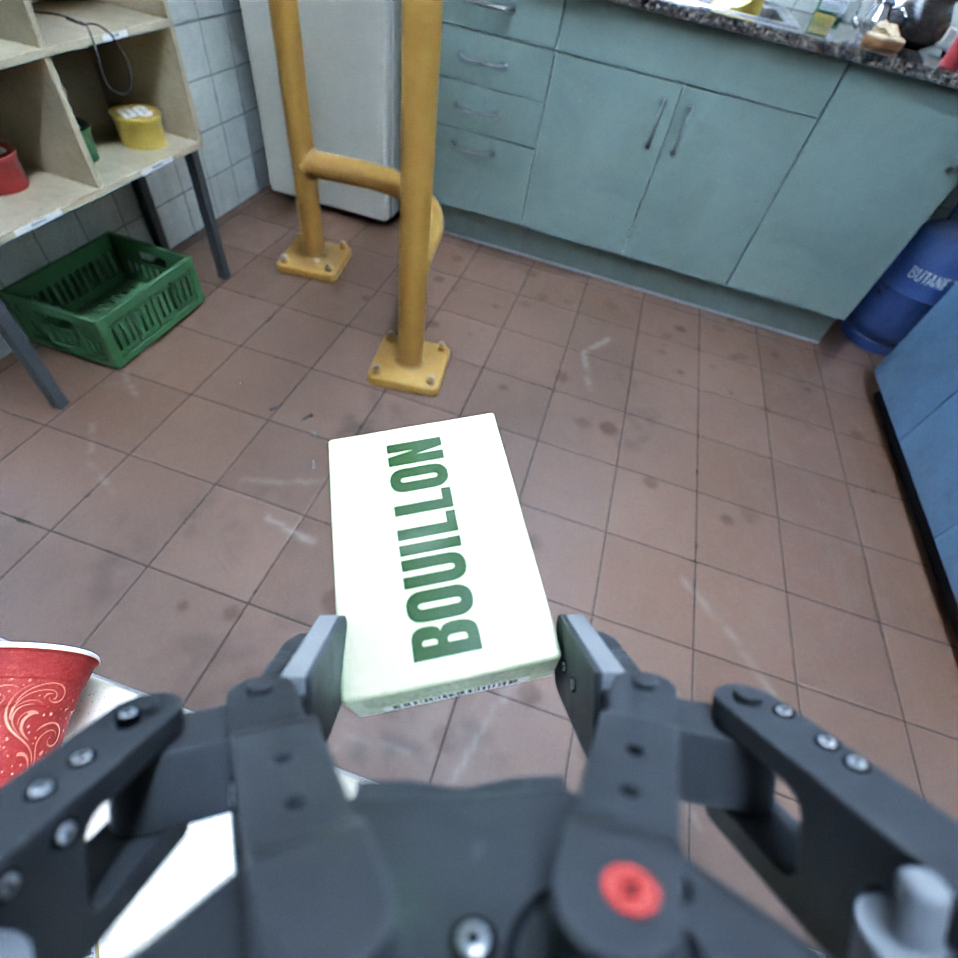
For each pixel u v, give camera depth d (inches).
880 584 54.58
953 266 72.29
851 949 2.42
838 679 46.92
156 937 2.00
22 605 40.58
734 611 49.86
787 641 48.63
